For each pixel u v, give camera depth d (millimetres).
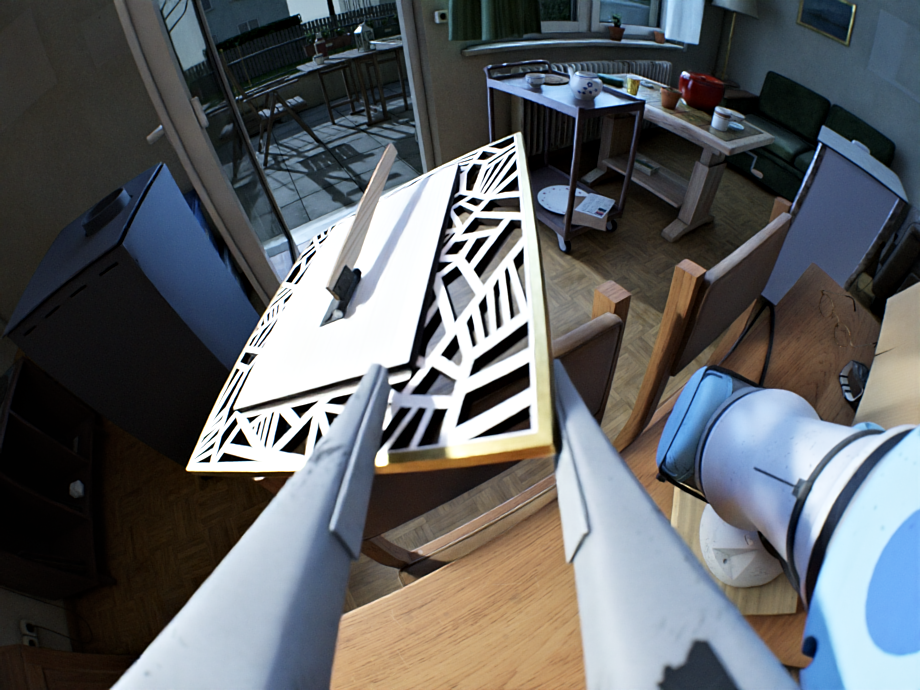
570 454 71
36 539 730
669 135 2645
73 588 678
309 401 130
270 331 203
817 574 57
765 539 200
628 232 1795
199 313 813
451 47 1488
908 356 235
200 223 1297
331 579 56
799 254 1089
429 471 355
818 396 390
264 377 154
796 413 143
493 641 289
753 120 1960
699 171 1467
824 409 376
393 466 93
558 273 1640
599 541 54
